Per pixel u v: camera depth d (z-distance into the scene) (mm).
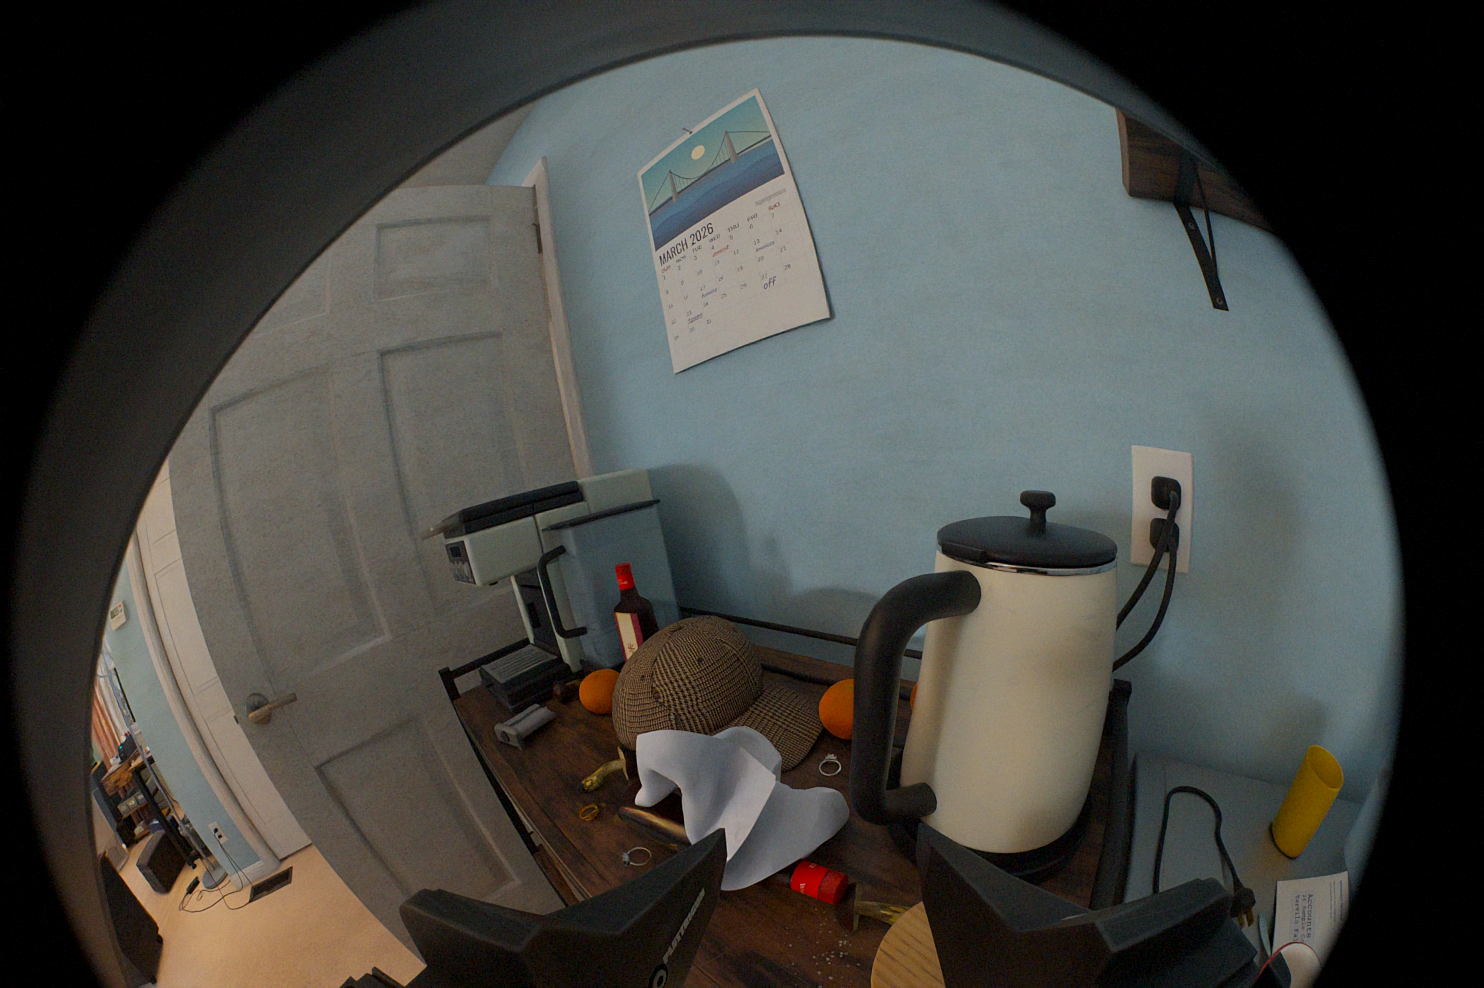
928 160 211
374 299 510
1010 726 192
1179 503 200
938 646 232
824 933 226
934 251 280
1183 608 236
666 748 228
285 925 887
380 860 717
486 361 728
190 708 903
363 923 1006
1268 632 150
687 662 412
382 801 722
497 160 675
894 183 255
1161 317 145
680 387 619
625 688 440
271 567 516
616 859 316
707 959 223
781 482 562
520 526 534
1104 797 239
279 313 372
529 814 379
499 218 610
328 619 617
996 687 194
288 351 422
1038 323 248
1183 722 253
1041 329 249
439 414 693
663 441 698
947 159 196
